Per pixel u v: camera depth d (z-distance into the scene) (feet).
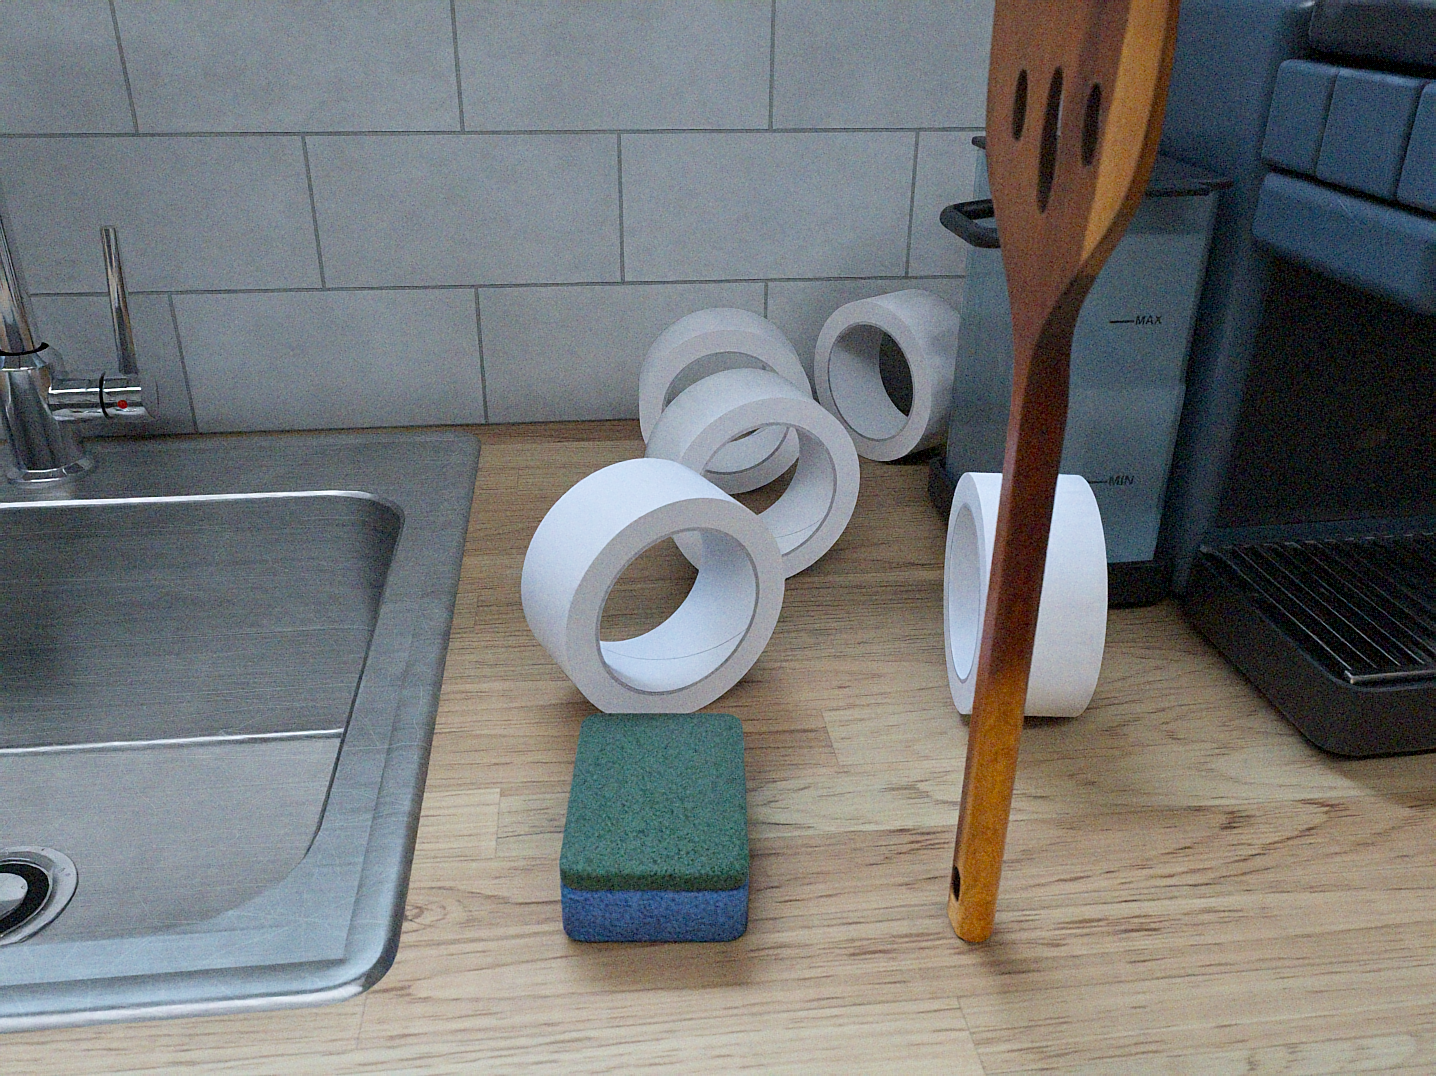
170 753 2.582
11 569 2.429
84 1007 1.257
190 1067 1.206
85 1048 1.225
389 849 1.478
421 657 1.875
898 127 2.621
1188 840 1.527
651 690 1.715
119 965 1.314
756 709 1.779
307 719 2.636
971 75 2.590
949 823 1.552
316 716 2.636
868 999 1.292
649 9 2.458
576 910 1.335
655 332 2.762
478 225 2.609
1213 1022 1.268
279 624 2.543
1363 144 1.492
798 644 1.945
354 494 2.451
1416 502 1.997
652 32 2.478
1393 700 1.605
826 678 1.856
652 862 1.329
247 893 2.205
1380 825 1.556
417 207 2.577
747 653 1.779
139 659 2.536
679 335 2.368
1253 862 1.491
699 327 2.356
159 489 2.449
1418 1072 1.214
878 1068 1.212
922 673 1.871
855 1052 1.230
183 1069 1.204
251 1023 1.255
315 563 2.501
